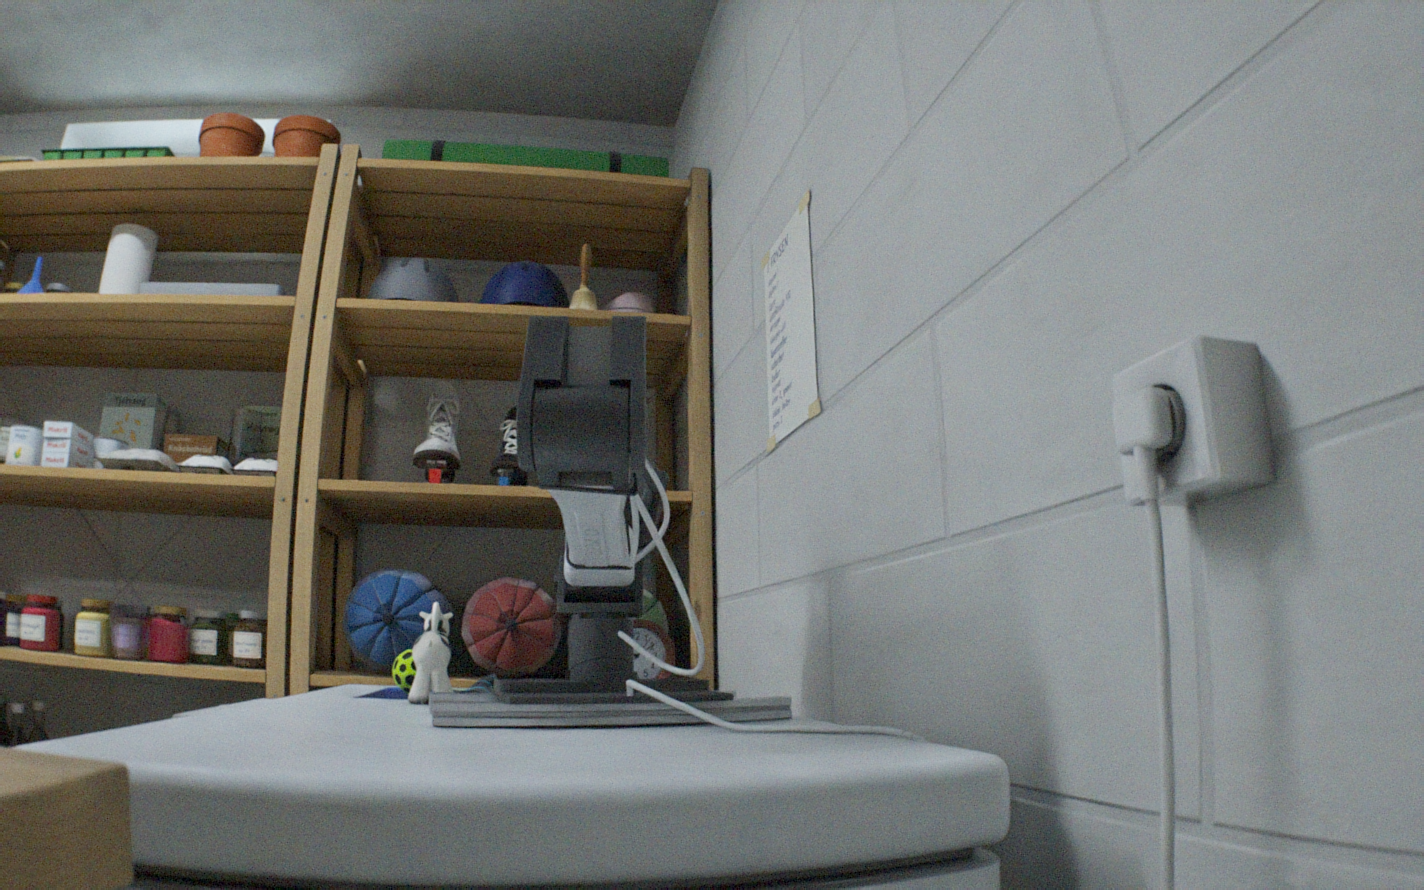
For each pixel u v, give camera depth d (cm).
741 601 141.0
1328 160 35.0
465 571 189.1
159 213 166.5
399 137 207.2
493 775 43.1
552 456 60.4
